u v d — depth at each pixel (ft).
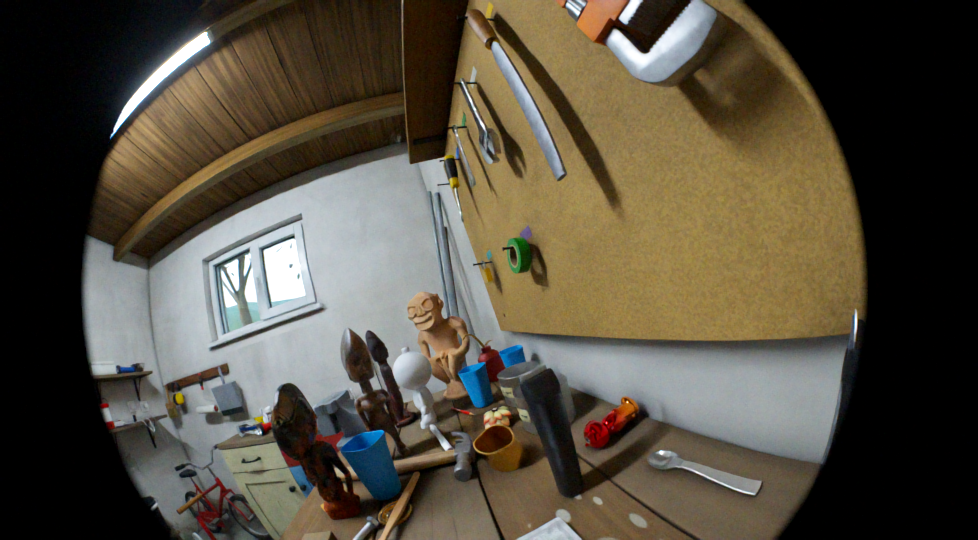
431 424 1.788
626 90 0.501
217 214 4.310
